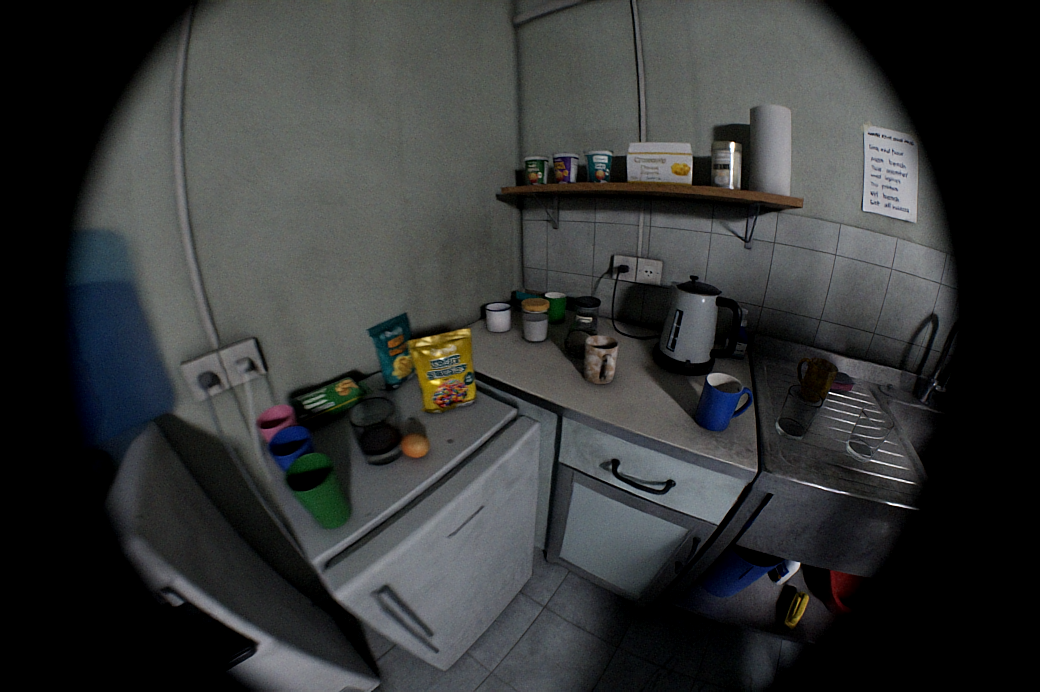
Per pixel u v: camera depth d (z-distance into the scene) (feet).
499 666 1.866
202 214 1.231
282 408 1.460
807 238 1.899
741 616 1.556
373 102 1.954
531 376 2.367
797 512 1.089
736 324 1.958
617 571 2.277
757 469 1.234
